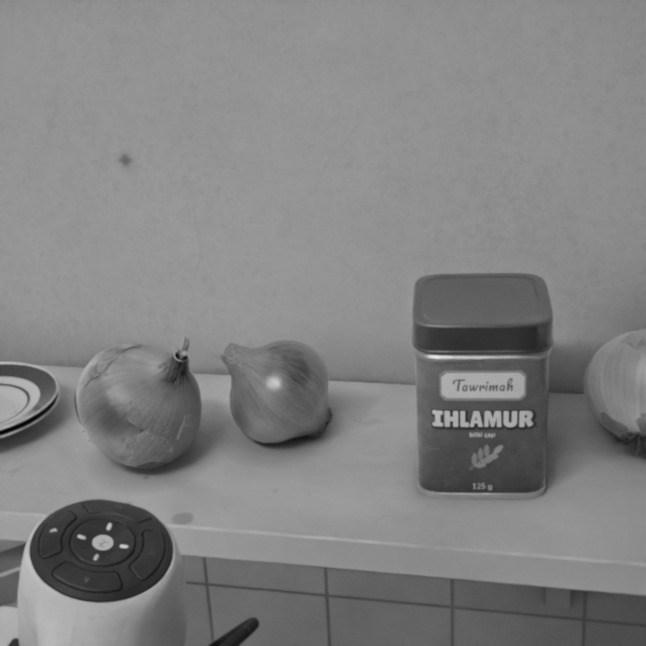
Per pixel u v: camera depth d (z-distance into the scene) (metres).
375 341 0.844
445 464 0.698
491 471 0.697
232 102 0.794
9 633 0.695
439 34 0.746
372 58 0.761
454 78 0.755
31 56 0.811
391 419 0.801
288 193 0.812
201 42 0.781
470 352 0.665
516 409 0.679
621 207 0.767
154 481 0.743
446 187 0.786
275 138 0.798
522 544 0.661
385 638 0.940
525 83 0.747
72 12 0.792
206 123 0.804
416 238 0.805
